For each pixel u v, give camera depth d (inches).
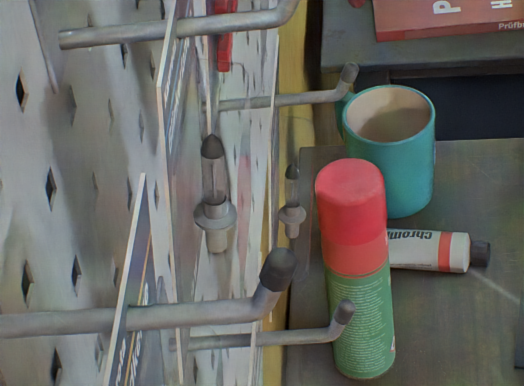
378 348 43.40
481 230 48.59
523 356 44.17
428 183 48.93
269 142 25.34
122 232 19.77
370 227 39.73
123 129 20.10
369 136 50.29
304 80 58.40
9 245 14.39
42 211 15.68
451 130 62.70
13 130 14.69
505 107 61.57
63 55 16.56
